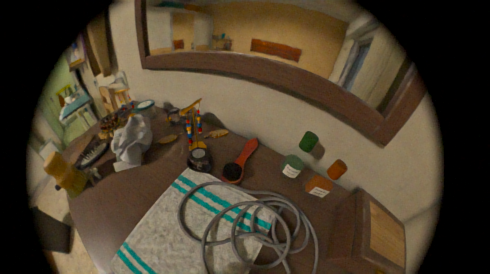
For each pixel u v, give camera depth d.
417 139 0.088
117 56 0.298
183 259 0.151
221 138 0.323
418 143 0.089
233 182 0.237
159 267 0.136
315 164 0.295
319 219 0.214
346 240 0.144
